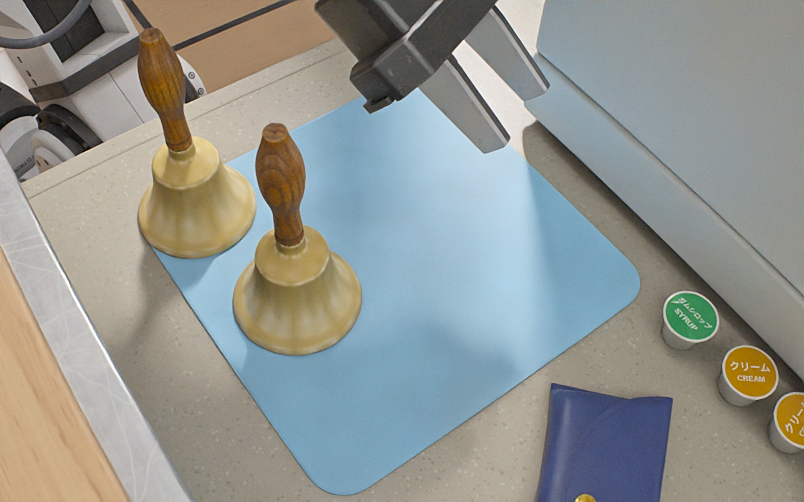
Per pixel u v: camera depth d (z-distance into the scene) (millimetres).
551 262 560
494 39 467
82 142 844
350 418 489
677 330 507
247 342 515
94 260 546
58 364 253
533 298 543
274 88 645
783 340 499
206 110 628
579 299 544
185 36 1847
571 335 528
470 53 677
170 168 518
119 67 851
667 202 535
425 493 466
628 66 505
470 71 665
